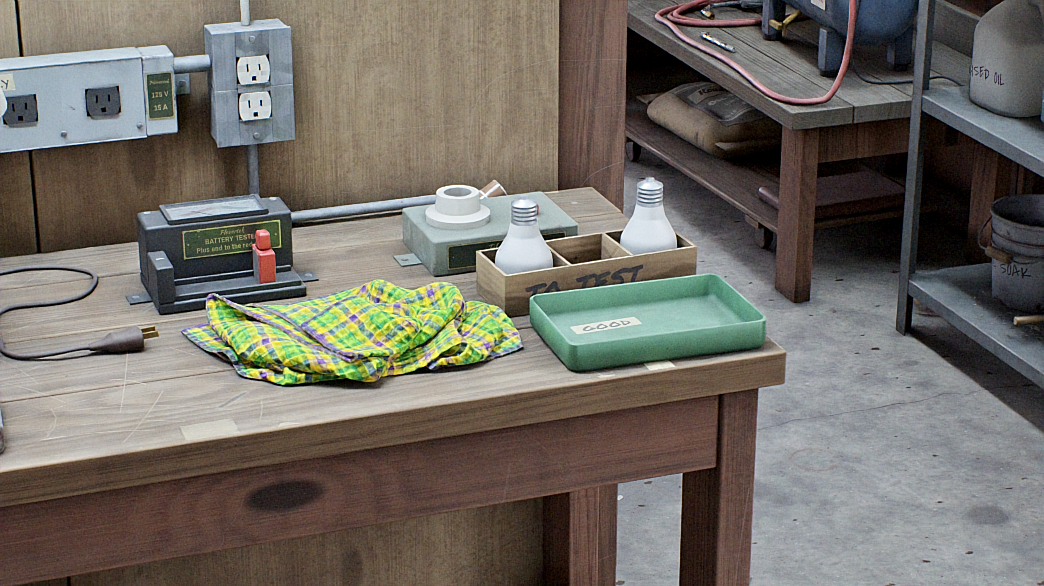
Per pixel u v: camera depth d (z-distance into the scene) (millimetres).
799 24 4931
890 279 4609
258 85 2262
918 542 3529
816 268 4668
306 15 2302
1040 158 3785
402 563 2587
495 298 2138
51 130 2210
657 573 3434
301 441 1904
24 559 1879
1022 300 4117
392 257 2277
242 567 2513
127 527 1902
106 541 1900
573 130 2477
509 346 2047
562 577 2587
